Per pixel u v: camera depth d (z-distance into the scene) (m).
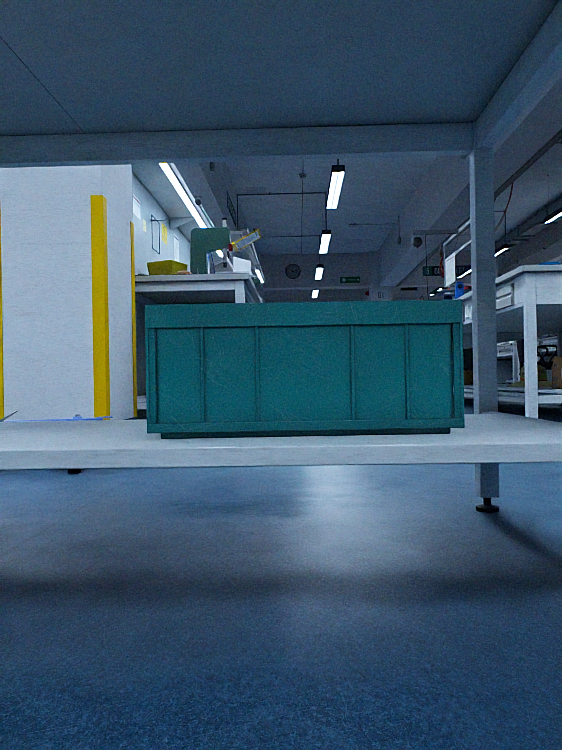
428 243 9.525
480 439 0.711
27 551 1.049
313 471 1.884
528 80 0.994
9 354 2.712
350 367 0.780
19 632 0.709
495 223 11.616
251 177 8.710
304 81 1.105
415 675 0.591
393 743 0.482
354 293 17.577
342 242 13.025
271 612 0.756
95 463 0.683
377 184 9.129
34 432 0.922
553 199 10.079
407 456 0.673
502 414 1.175
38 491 1.623
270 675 0.596
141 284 3.337
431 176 8.336
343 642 0.667
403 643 0.662
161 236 4.683
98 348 2.697
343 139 1.300
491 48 1.004
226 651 0.650
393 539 1.084
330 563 0.951
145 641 0.679
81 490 1.626
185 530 1.175
